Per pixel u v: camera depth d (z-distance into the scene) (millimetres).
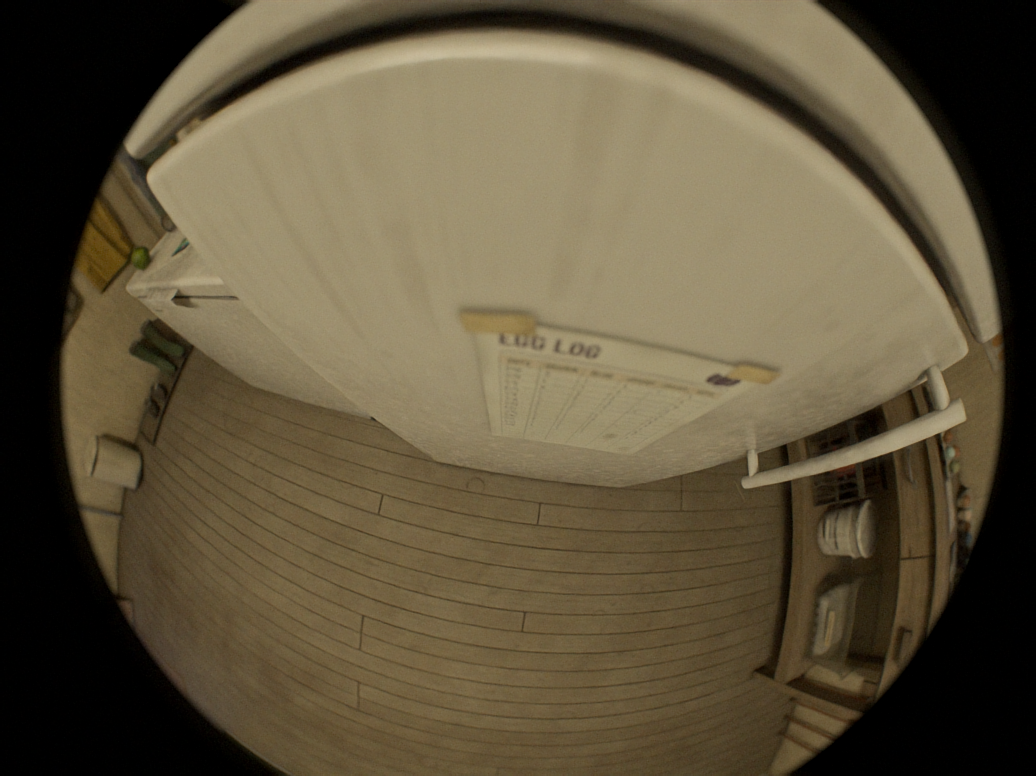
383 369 256
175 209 67
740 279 104
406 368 245
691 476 1055
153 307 363
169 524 588
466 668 662
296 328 200
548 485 1004
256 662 447
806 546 714
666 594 833
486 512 941
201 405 920
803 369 152
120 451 479
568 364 195
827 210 58
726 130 52
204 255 110
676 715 550
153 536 505
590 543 919
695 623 770
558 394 245
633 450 388
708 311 127
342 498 890
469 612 770
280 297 158
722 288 112
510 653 708
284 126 54
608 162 74
